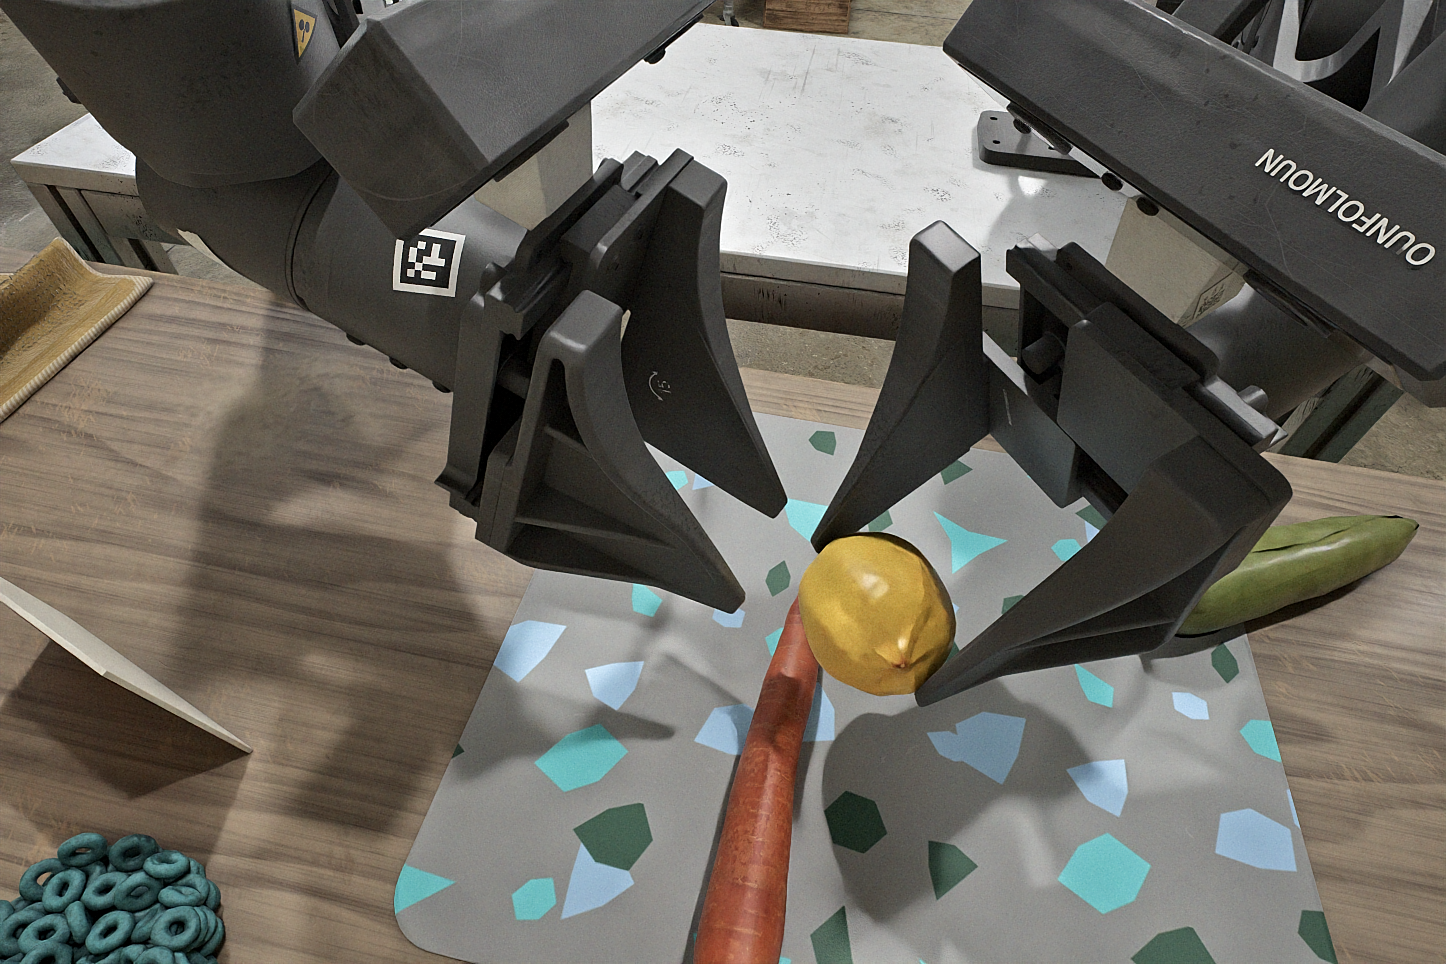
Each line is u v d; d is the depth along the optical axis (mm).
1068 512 396
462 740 308
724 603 253
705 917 250
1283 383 203
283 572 359
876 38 3035
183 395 434
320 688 322
